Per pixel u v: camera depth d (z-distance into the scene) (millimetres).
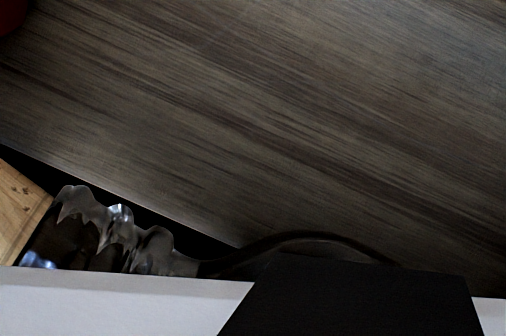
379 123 126
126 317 62
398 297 62
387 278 68
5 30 111
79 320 61
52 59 124
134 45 124
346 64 125
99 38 124
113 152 127
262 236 129
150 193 128
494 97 126
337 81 125
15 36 124
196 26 124
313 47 124
